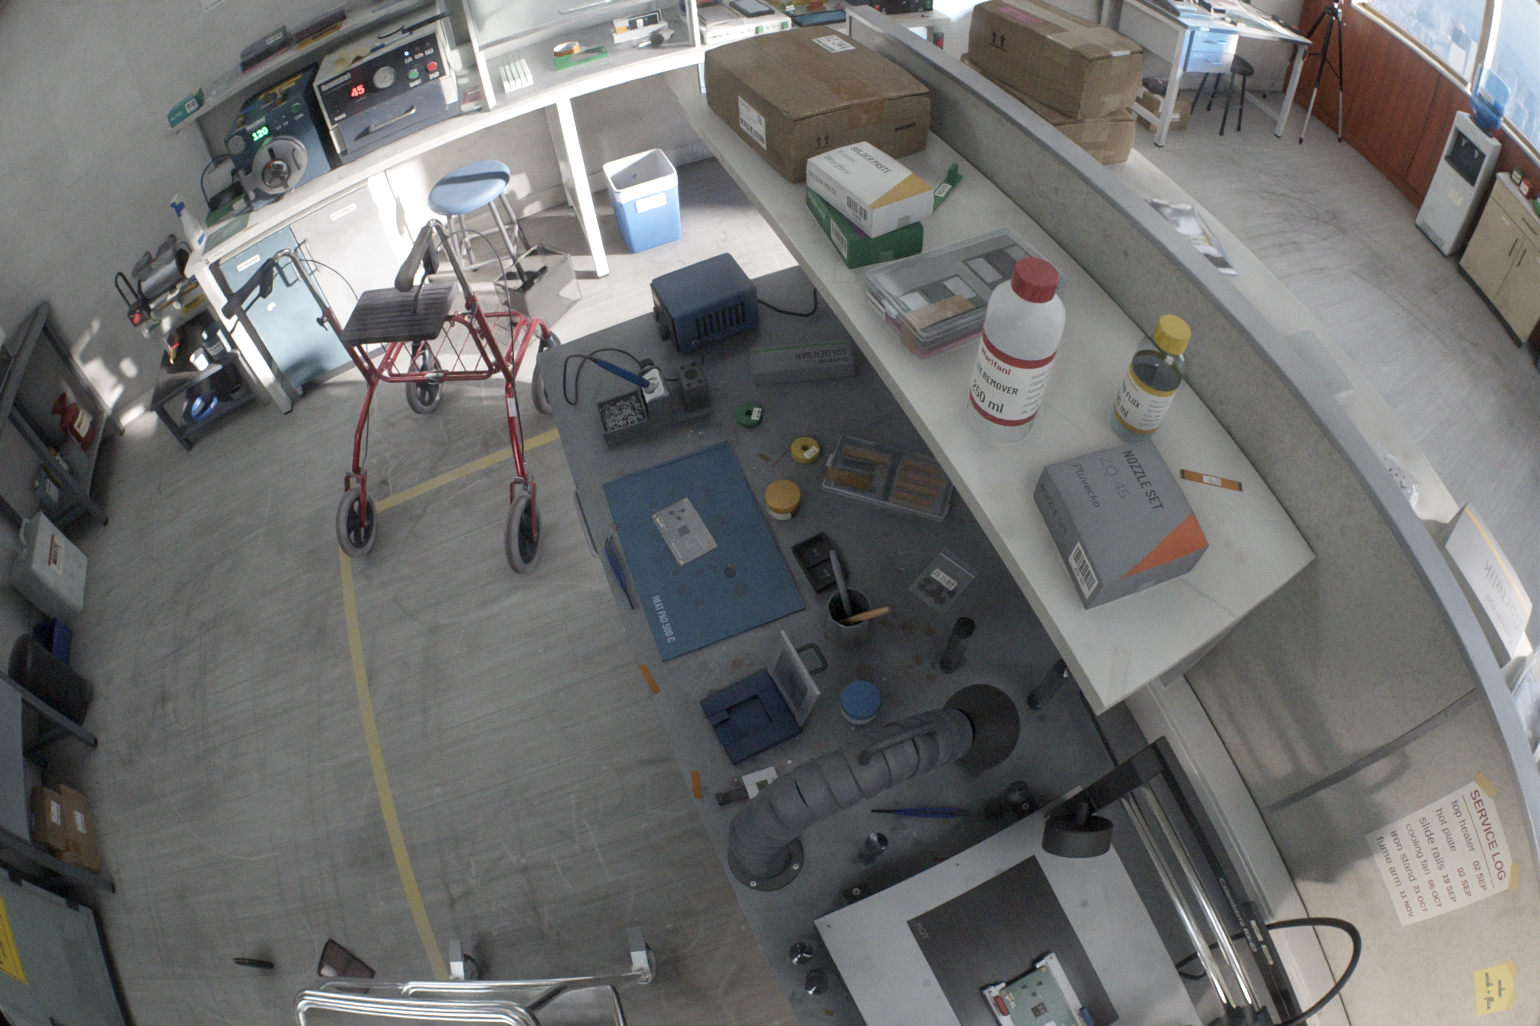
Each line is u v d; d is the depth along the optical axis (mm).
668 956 1408
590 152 2741
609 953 1409
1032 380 571
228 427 2321
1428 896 417
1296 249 2674
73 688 1595
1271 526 583
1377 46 2710
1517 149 1959
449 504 2074
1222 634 691
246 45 1621
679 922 1454
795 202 840
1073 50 758
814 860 831
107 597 1912
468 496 2086
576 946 1416
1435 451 2043
